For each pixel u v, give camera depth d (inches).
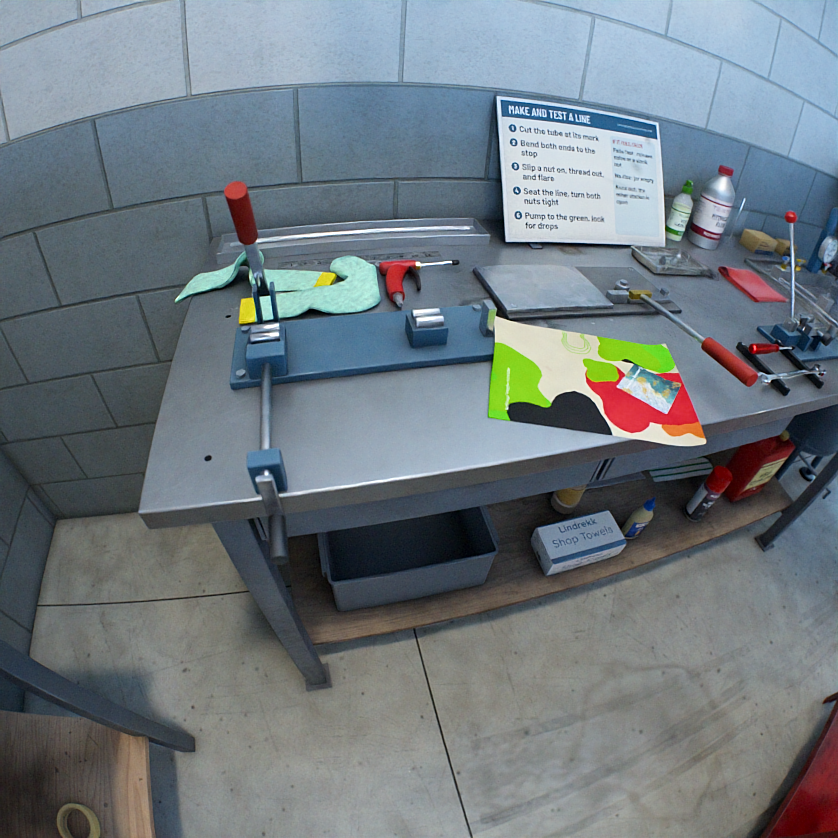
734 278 35.65
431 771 36.39
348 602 38.83
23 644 37.65
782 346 27.27
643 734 38.59
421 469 18.24
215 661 42.58
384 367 22.38
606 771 35.96
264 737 37.42
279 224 35.60
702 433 20.14
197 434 18.77
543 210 35.16
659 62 31.31
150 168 29.16
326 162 33.01
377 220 37.61
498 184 37.67
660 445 21.36
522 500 50.97
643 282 32.19
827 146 39.43
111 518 53.93
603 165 35.27
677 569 53.82
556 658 45.48
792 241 25.41
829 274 39.27
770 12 27.17
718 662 44.01
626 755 37.05
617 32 29.06
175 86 25.57
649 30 29.03
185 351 23.05
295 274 29.03
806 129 37.52
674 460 27.04
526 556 45.68
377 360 22.46
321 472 17.80
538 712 41.02
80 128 24.97
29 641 39.01
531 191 34.49
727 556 55.11
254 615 47.12
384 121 31.77
